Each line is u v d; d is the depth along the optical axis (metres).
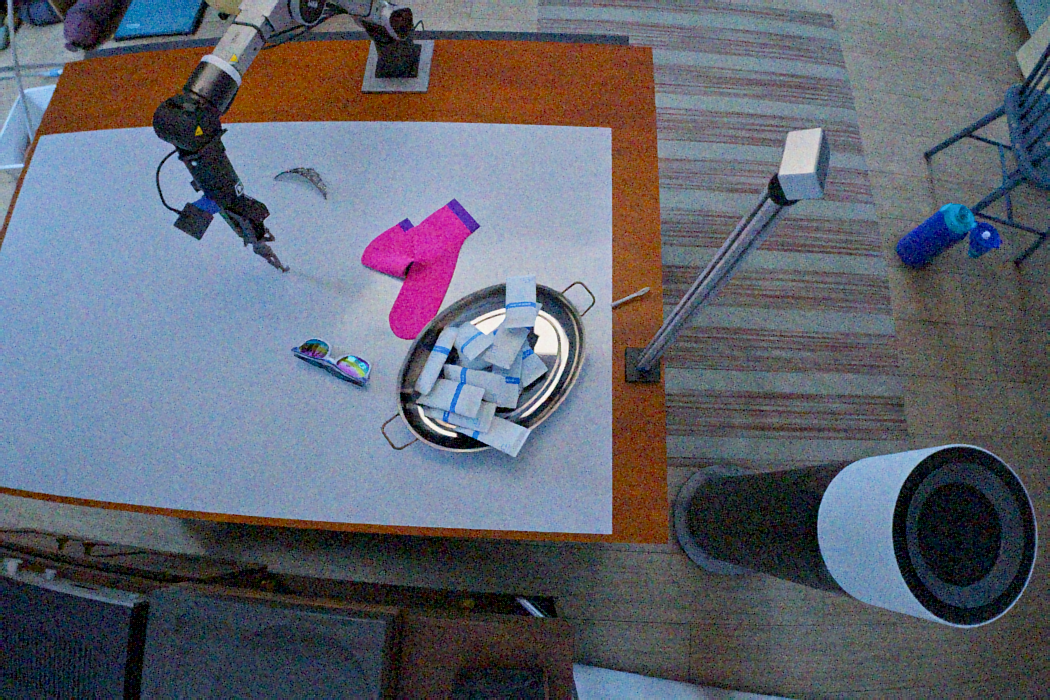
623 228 1.019
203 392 0.931
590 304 0.978
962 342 1.724
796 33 2.058
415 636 0.944
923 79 2.019
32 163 1.063
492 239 1.011
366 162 1.054
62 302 0.975
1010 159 1.928
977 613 0.630
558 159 1.057
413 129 1.074
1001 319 1.747
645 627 1.497
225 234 1.012
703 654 1.477
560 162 1.055
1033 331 1.737
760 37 2.046
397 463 0.902
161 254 1.001
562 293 0.940
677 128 1.922
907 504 0.670
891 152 1.918
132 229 1.016
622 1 2.086
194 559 1.385
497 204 1.030
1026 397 1.674
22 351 0.948
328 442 0.910
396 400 0.888
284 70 1.117
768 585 1.526
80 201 1.035
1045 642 1.459
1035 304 1.764
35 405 0.921
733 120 1.936
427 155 1.058
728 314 1.737
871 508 0.702
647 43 2.027
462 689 0.809
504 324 0.850
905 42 2.071
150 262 0.997
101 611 0.860
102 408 0.921
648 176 1.049
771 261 1.787
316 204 1.029
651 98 1.099
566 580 1.530
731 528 1.207
